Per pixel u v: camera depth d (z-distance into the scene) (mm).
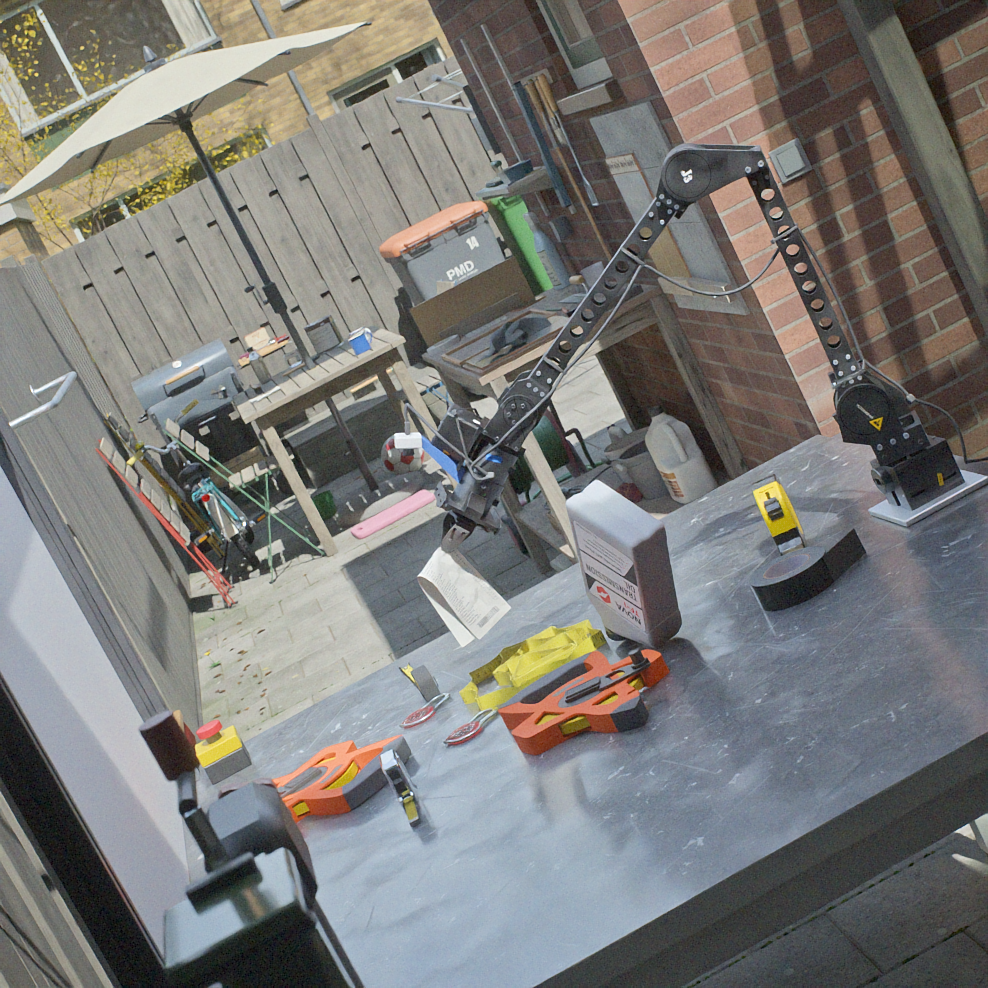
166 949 988
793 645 2391
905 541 2561
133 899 2100
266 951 974
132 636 6309
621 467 5968
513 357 5499
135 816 2452
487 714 2709
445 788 2500
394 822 2470
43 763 1741
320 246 11673
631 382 6648
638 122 4834
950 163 4606
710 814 2031
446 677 2978
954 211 4621
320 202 11675
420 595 7331
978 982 3076
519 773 2422
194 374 11023
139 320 11552
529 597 3190
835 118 4641
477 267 10956
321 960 1064
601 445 8353
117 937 1780
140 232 11525
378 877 2314
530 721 2504
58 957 3129
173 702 6477
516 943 1958
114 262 11504
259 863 1046
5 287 8396
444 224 10876
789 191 4642
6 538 2641
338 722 3026
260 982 1058
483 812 2353
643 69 4606
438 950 2032
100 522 7186
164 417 11030
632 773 2244
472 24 6177
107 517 7542
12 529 2757
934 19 4651
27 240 13225
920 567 2439
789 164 4624
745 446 5541
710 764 2159
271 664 7415
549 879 2070
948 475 2648
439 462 2717
